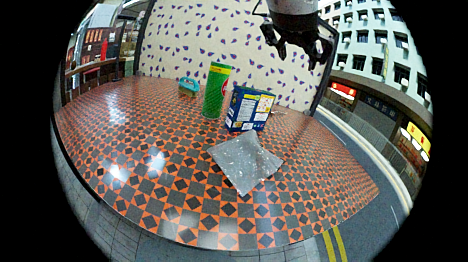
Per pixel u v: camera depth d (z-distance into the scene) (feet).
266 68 2.412
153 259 0.423
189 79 1.619
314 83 2.560
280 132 1.429
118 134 0.587
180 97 1.547
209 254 0.876
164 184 0.480
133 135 0.660
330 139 1.761
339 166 1.047
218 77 1.047
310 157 1.090
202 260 0.750
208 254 0.872
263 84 2.577
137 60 1.973
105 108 0.724
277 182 0.718
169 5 1.498
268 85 2.589
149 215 0.301
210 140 0.935
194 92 1.672
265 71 2.443
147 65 2.164
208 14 1.784
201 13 1.753
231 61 2.325
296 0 0.239
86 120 0.436
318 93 2.577
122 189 0.320
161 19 1.659
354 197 0.610
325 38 0.399
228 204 0.508
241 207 0.509
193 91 1.602
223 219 0.426
